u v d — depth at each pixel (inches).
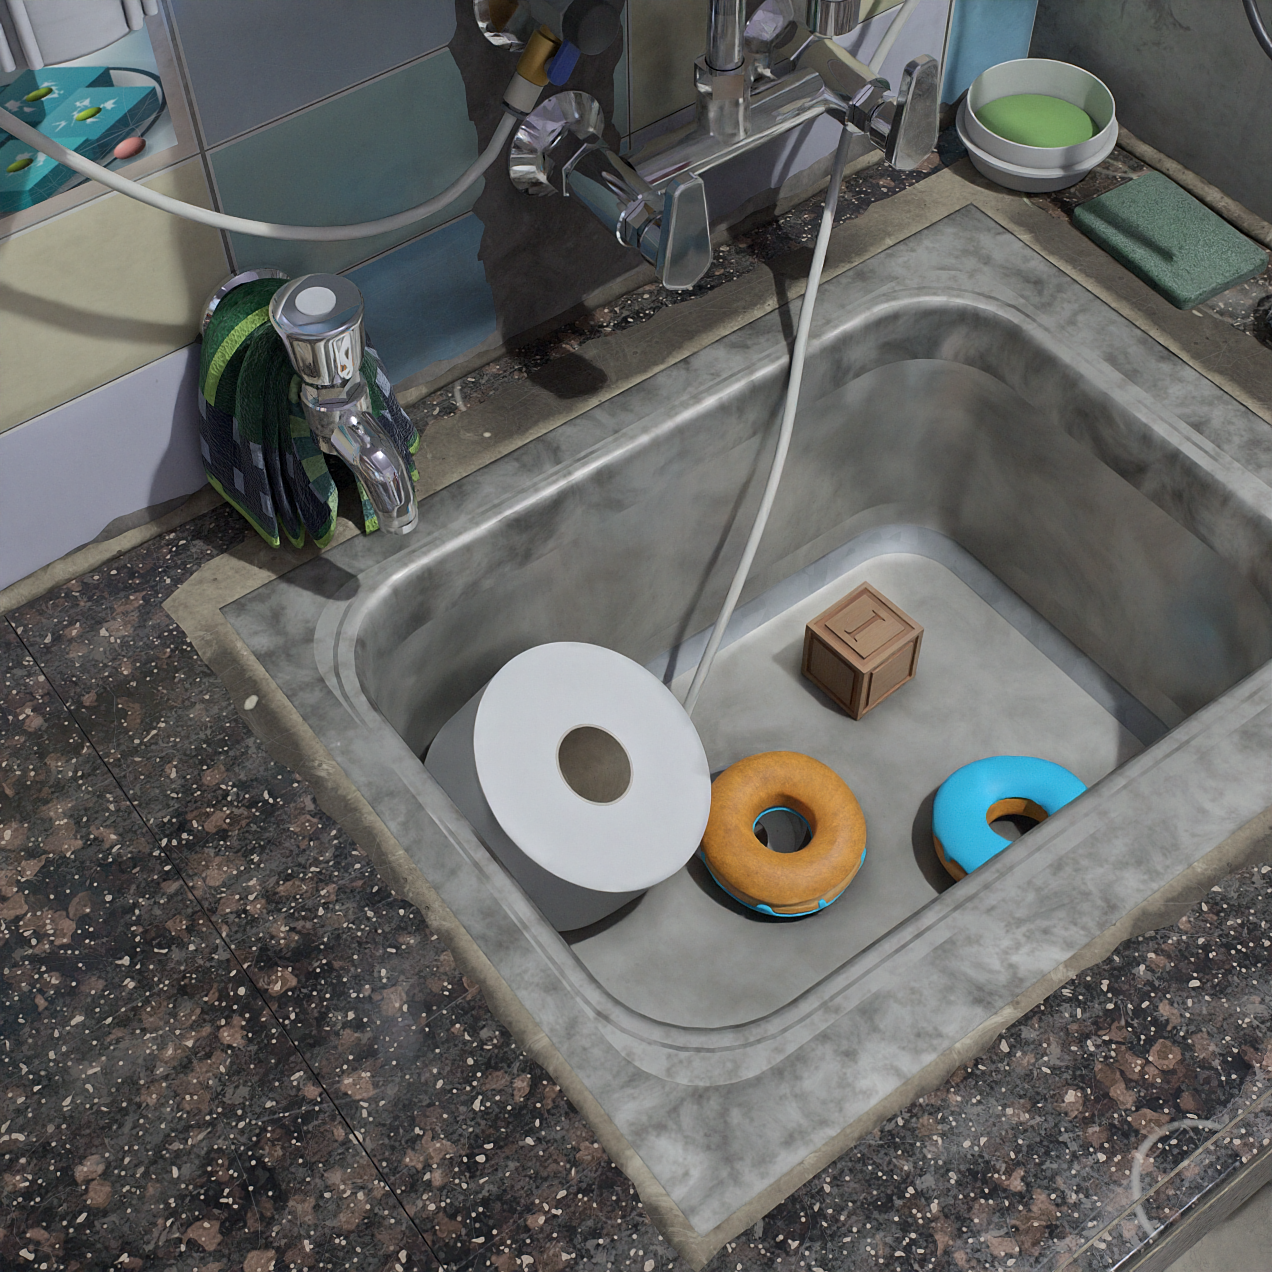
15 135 26.73
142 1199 28.36
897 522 45.71
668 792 38.10
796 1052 29.61
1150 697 42.02
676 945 39.16
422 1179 28.47
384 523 33.01
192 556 36.39
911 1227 27.90
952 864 39.13
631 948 39.12
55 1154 28.83
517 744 36.73
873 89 36.92
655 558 40.93
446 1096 29.30
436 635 37.73
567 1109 29.14
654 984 38.59
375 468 32.25
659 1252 27.72
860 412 42.40
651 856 37.17
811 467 42.57
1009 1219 27.95
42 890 31.76
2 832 32.50
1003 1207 28.07
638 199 34.80
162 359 34.31
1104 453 39.53
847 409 41.99
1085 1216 27.97
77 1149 28.88
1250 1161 28.74
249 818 32.59
